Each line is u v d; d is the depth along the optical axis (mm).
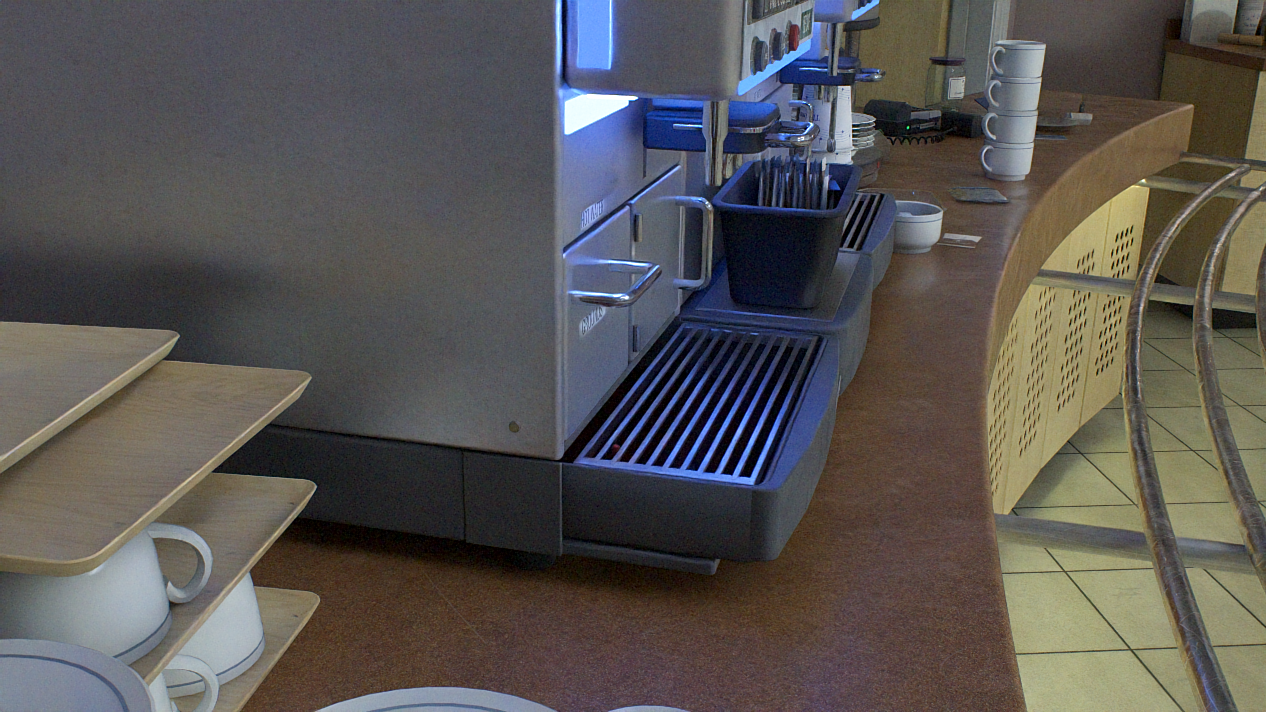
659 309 1010
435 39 726
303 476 849
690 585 828
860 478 990
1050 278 2102
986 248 1691
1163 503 1209
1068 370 2909
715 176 770
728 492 774
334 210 779
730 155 882
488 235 756
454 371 792
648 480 787
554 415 783
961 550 879
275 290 809
